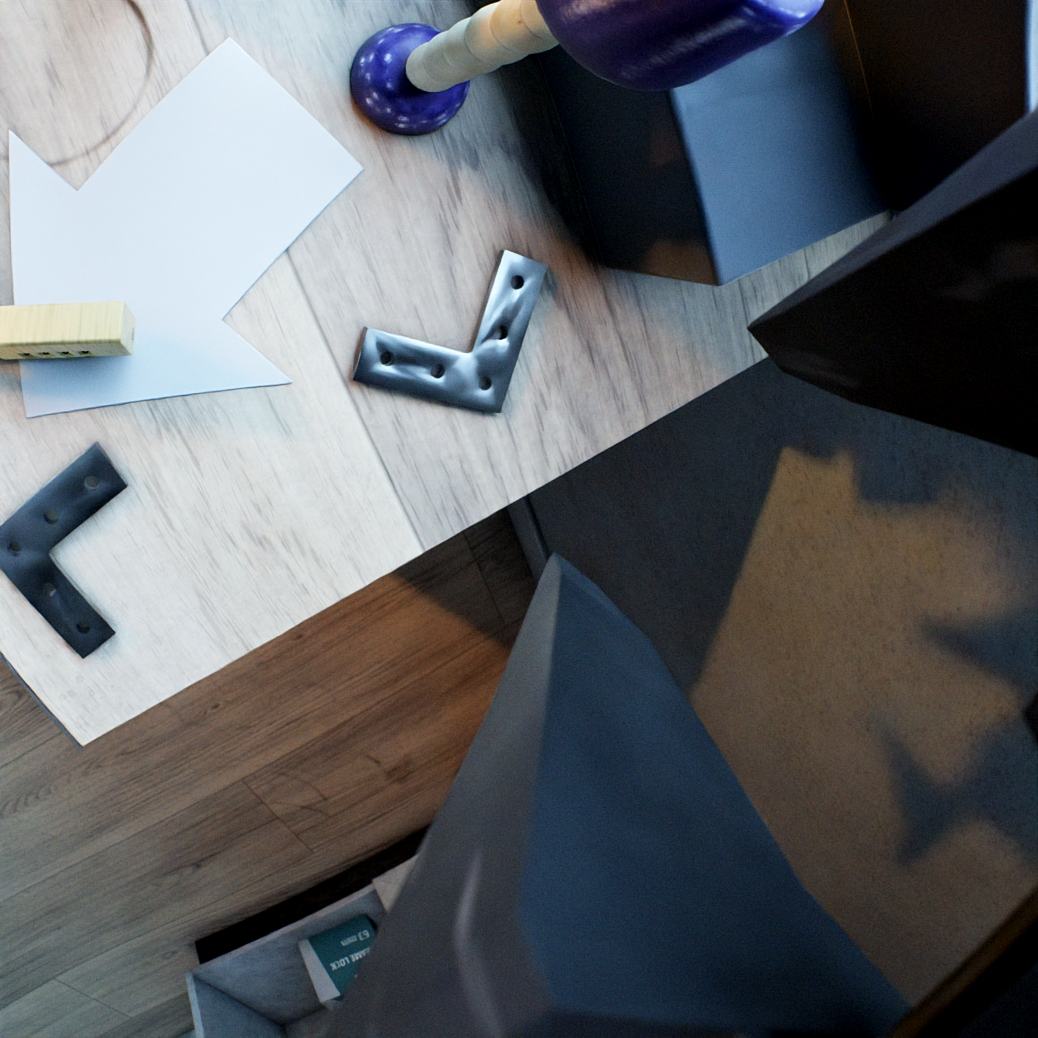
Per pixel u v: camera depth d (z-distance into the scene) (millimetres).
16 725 819
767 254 221
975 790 377
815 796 615
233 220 206
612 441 307
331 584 270
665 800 56
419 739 1164
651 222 230
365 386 249
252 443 237
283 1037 1128
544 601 85
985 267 52
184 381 217
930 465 315
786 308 87
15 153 162
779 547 483
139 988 1084
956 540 319
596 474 720
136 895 1008
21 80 156
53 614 216
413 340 246
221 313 215
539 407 285
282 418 239
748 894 52
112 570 227
